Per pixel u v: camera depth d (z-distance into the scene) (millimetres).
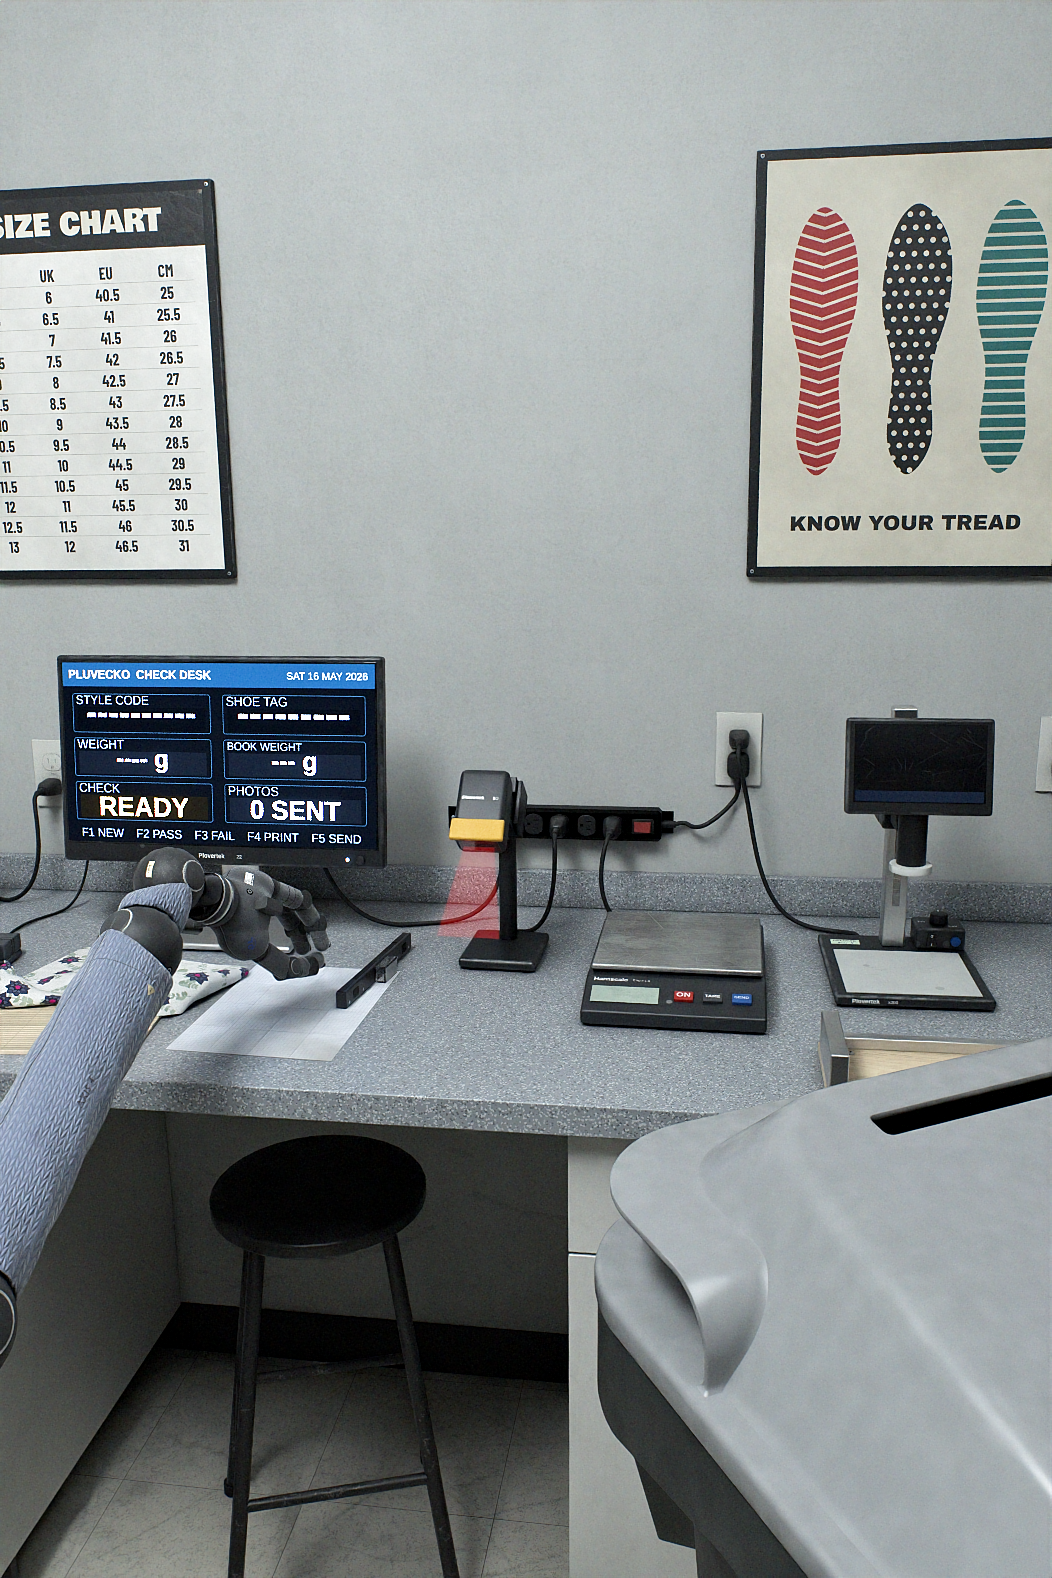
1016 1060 859
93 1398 2025
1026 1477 551
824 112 1775
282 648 2063
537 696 2020
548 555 1968
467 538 1980
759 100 1784
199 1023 1623
